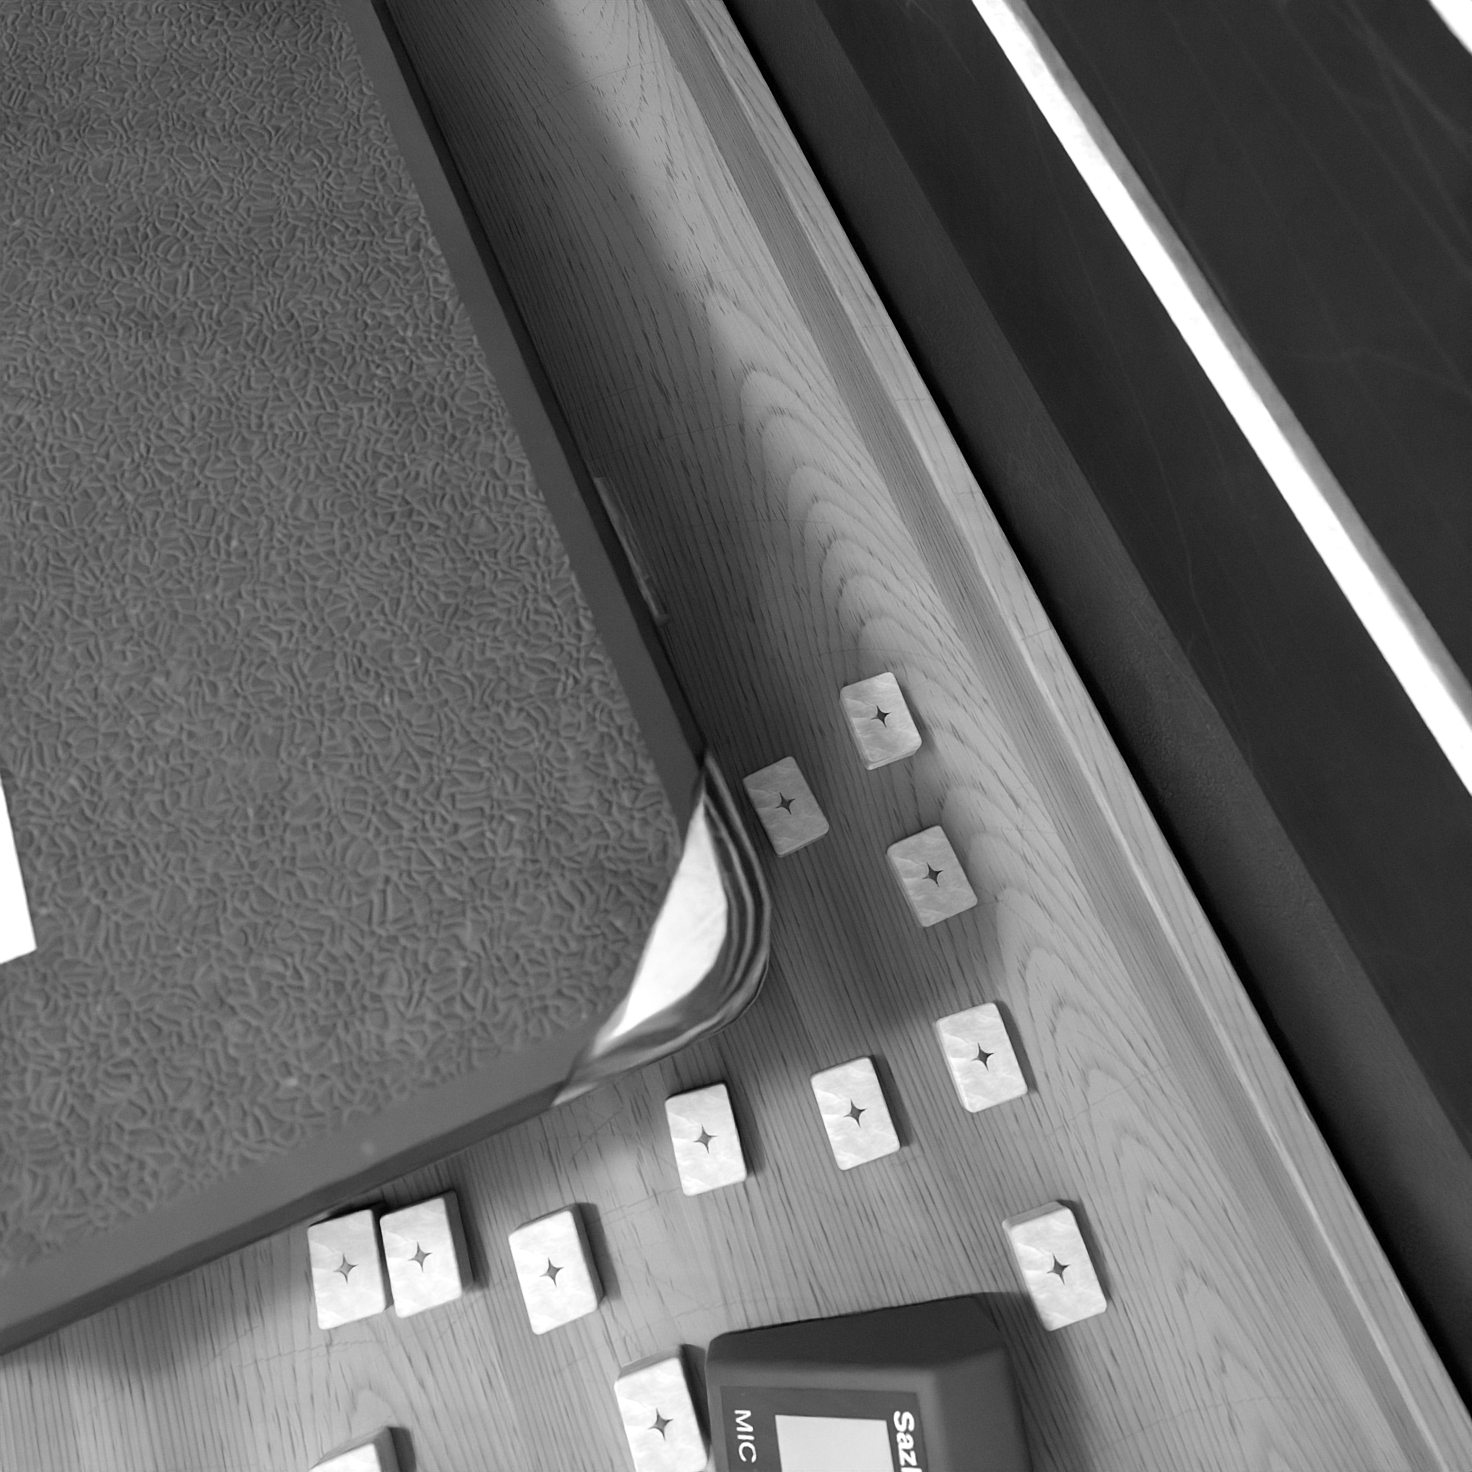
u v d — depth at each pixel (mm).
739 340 415
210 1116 179
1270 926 300
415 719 201
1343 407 175
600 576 213
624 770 198
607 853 193
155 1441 298
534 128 449
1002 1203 317
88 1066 181
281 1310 308
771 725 365
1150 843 301
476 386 224
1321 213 164
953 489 337
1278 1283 310
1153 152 197
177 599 209
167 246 236
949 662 372
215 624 207
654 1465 285
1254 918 308
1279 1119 278
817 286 381
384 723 201
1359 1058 280
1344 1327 277
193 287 232
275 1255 313
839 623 377
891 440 365
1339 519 204
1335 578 193
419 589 209
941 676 370
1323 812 224
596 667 204
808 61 394
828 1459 259
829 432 402
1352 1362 281
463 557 212
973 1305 296
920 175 298
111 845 193
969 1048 319
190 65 253
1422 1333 262
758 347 414
